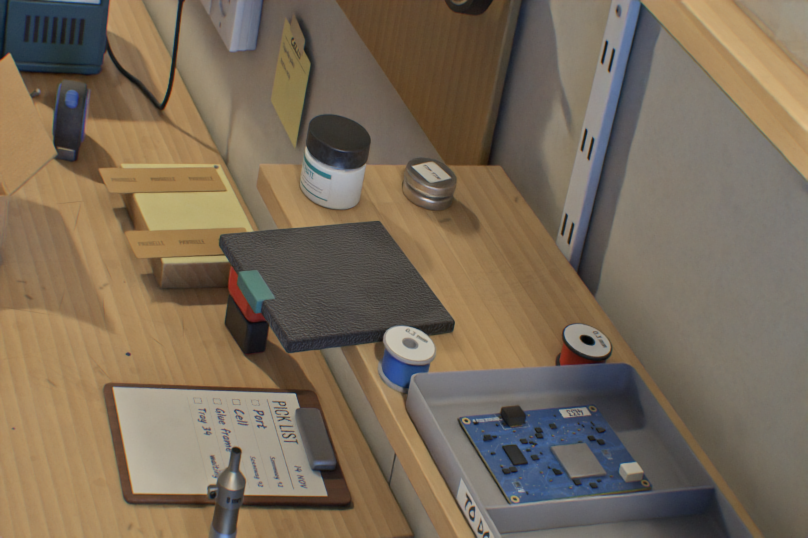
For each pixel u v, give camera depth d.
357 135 1.441
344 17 1.912
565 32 1.496
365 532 1.742
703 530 1.216
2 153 1.962
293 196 1.439
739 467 1.283
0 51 2.264
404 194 1.485
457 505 1.176
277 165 1.473
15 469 1.689
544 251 1.469
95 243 2.025
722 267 1.298
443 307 1.344
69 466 1.711
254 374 1.902
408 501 1.783
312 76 1.995
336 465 1.806
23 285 1.927
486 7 1.567
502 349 1.337
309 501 1.751
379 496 1.791
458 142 1.639
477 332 1.347
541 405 1.287
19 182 1.918
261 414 1.842
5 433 1.726
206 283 2.005
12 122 1.987
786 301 1.231
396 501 1.792
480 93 1.599
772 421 1.247
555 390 1.300
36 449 1.719
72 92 2.134
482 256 1.438
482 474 1.205
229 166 2.244
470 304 1.376
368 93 1.859
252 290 1.298
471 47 1.613
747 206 1.270
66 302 1.921
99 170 2.090
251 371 1.905
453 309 1.364
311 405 1.876
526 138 1.558
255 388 1.875
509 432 1.244
